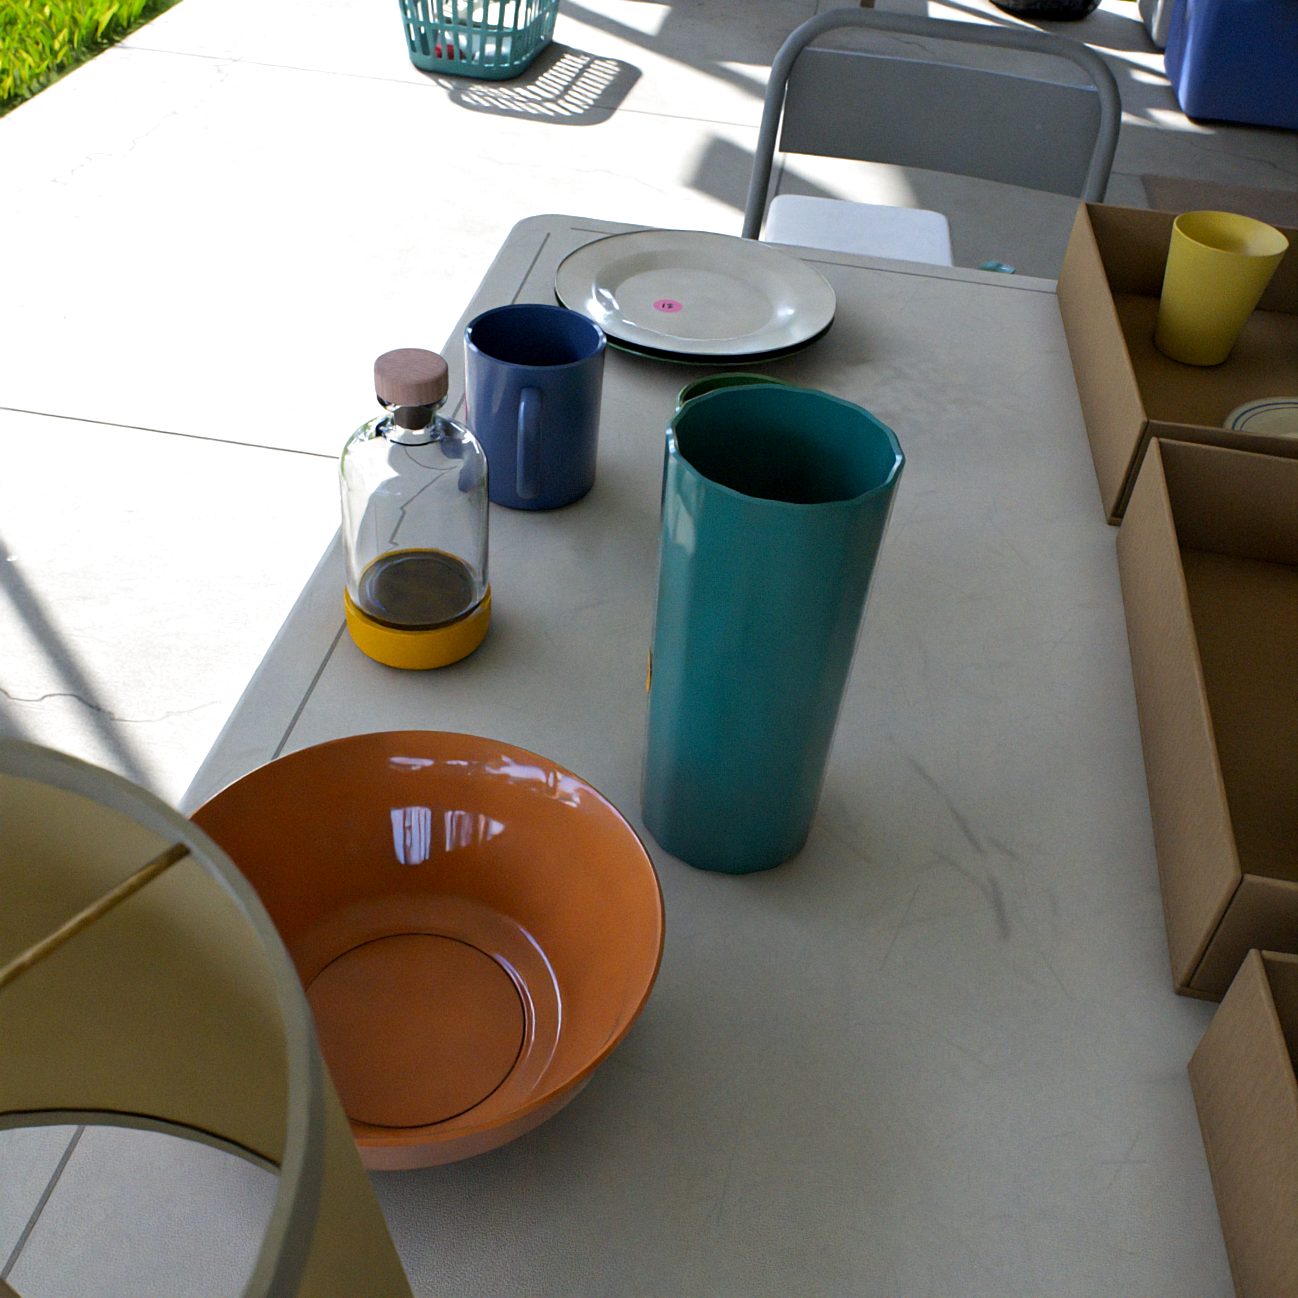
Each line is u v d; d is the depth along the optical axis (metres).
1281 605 0.816
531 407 0.773
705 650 0.555
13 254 2.722
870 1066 0.559
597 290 1.044
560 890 0.574
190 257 2.769
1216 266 0.990
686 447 0.563
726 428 0.575
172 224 2.882
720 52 4.064
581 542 0.824
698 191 3.229
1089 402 0.973
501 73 3.703
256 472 2.197
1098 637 0.790
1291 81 3.764
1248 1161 0.500
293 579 1.993
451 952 0.580
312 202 3.020
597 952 0.551
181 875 0.226
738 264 1.100
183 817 0.210
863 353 1.038
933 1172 0.525
